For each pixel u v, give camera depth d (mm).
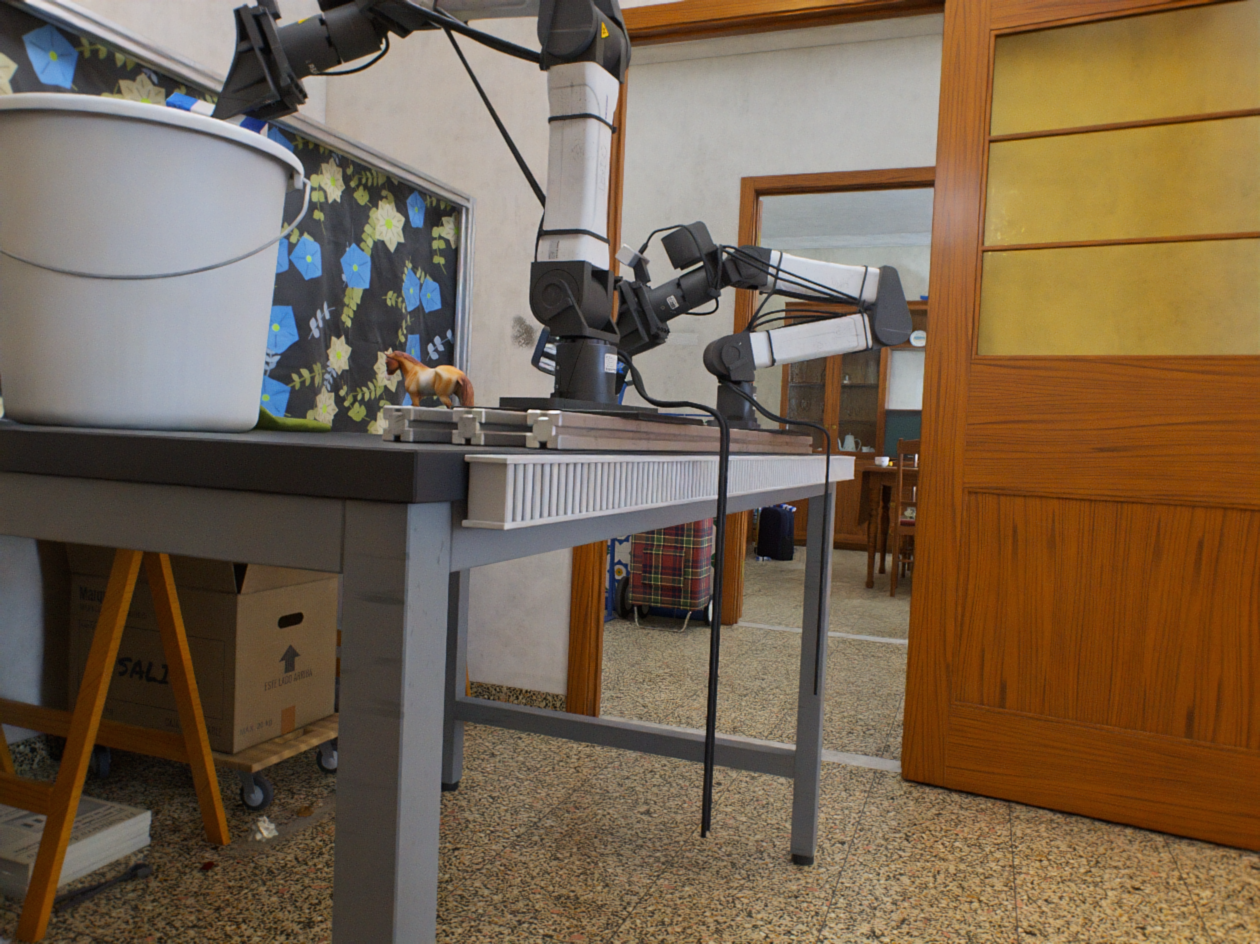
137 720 2189
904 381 8394
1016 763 2370
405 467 544
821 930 1713
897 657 4019
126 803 2137
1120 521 2260
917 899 1848
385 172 1987
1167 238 2198
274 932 1623
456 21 997
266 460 582
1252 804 2132
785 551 7204
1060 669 2328
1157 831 2241
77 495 657
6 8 1258
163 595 1781
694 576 4309
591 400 949
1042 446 2331
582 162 953
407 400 2165
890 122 4269
